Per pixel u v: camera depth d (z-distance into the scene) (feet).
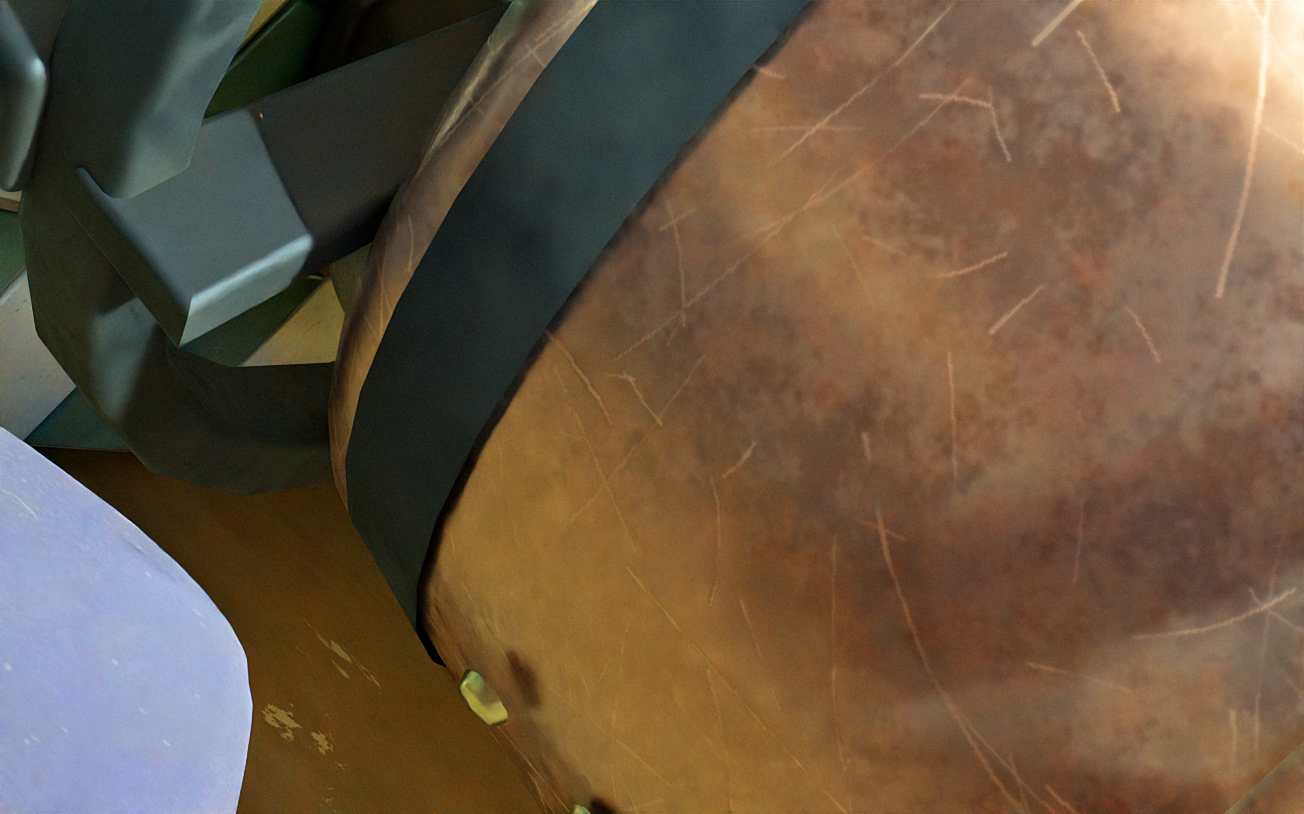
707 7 0.796
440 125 0.866
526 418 0.854
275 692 1.693
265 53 1.470
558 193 0.826
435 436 0.890
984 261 0.756
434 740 1.840
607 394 0.826
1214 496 0.728
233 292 0.888
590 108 0.817
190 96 0.868
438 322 0.872
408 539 0.937
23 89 0.884
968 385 0.757
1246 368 0.725
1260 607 0.725
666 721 0.842
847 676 0.784
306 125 0.932
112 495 1.726
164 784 0.368
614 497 0.834
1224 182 0.733
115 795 0.359
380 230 0.900
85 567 0.392
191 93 0.867
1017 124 0.756
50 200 0.918
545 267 0.832
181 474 1.108
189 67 0.853
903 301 0.767
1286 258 0.724
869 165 0.773
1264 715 0.727
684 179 0.803
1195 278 0.731
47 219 0.925
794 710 0.799
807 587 0.789
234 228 0.898
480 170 0.847
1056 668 0.749
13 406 1.568
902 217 0.768
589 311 0.827
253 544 1.856
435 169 0.862
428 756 1.809
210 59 0.859
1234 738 0.731
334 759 1.684
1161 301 0.735
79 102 0.876
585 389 0.832
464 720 1.913
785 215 0.786
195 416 1.072
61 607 0.381
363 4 1.464
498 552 0.888
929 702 0.770
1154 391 0.733
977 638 0.757
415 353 0.885
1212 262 0.730
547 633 0.880
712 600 0.813
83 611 0.384
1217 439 0.727
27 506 0.393
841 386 0.777
